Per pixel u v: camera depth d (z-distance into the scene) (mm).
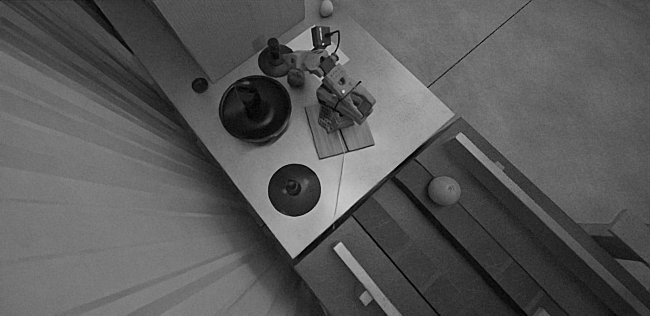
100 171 417
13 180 289
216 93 813
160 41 864
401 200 783
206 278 470
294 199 709
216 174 1291
